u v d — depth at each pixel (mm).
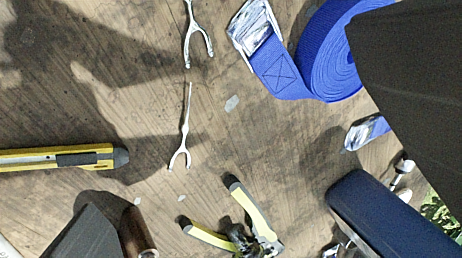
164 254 383
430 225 317
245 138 287
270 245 428
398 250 325
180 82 226
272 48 225
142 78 215
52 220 282
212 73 229
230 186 310
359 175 373
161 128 249
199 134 266
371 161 385
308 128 305
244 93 251
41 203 264
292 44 233
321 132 316
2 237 266
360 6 204
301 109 284
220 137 276
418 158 54
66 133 226
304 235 472
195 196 323
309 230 466
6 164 221
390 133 356
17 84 192
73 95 208
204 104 246
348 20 208
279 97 261
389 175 425
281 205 390
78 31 182
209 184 317
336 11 209
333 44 218
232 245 396
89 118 223
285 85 247
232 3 199
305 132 308
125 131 240
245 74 239
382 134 352
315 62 224
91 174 259
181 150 267
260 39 214
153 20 191
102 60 198
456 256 294
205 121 259
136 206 305
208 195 329
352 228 376
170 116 244
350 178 377
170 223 342
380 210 346
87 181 263
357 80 249
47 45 182
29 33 174
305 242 491
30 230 282
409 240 320
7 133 211
